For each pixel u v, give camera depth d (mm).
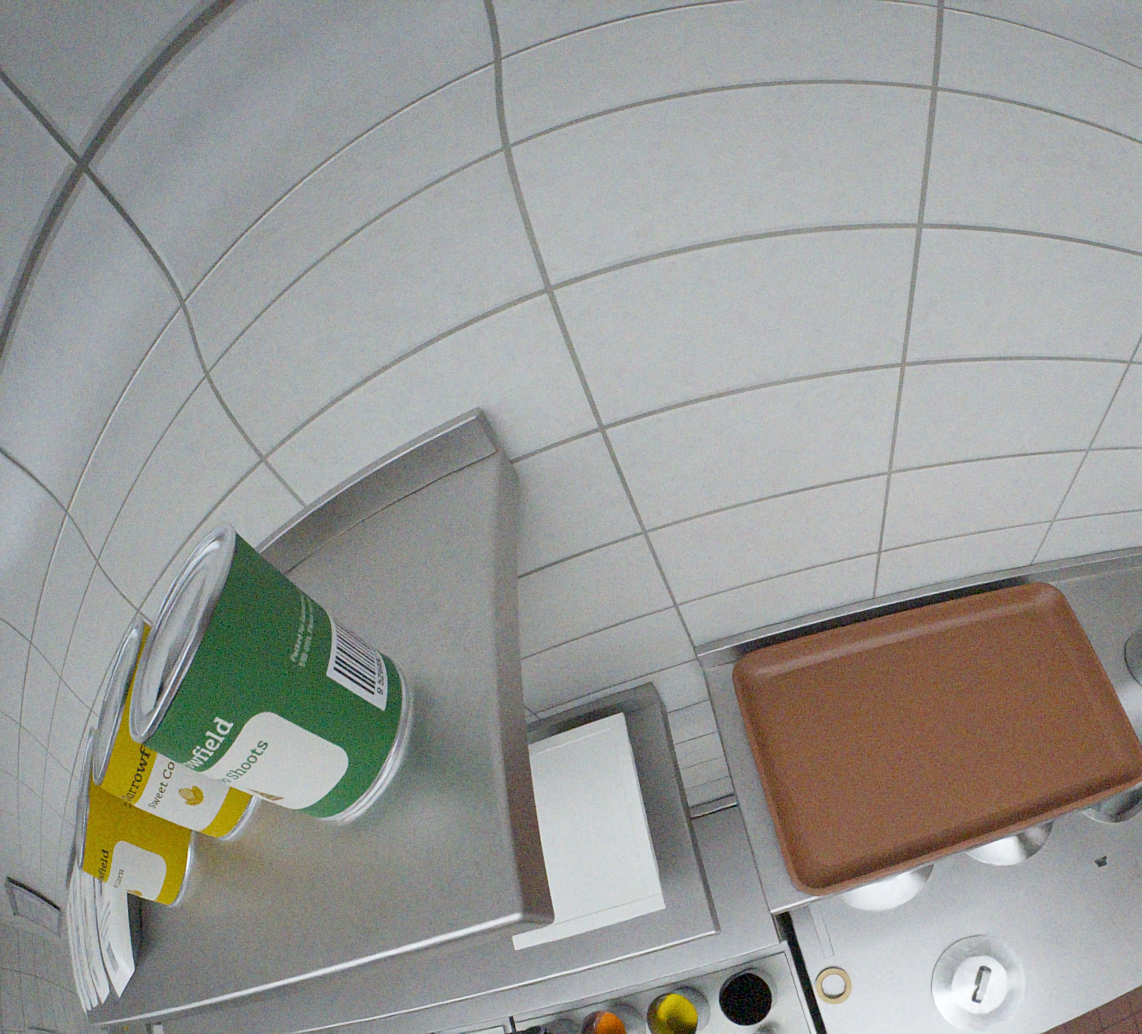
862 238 196
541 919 189
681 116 100
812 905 861
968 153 143
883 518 436
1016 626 553
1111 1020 1836
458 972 498
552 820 474
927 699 526
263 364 100
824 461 356
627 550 377
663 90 77
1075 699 530
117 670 85
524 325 186
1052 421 363
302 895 171
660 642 507
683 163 130
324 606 214
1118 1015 1841
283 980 160
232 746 110
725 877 988
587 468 293
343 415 172
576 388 237
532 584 369
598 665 504
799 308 233
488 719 194
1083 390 333
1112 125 100
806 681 530
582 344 212
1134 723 545
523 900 178
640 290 194
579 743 496
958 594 566
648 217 155
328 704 147
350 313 119
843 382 292
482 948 507
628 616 452
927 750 512
